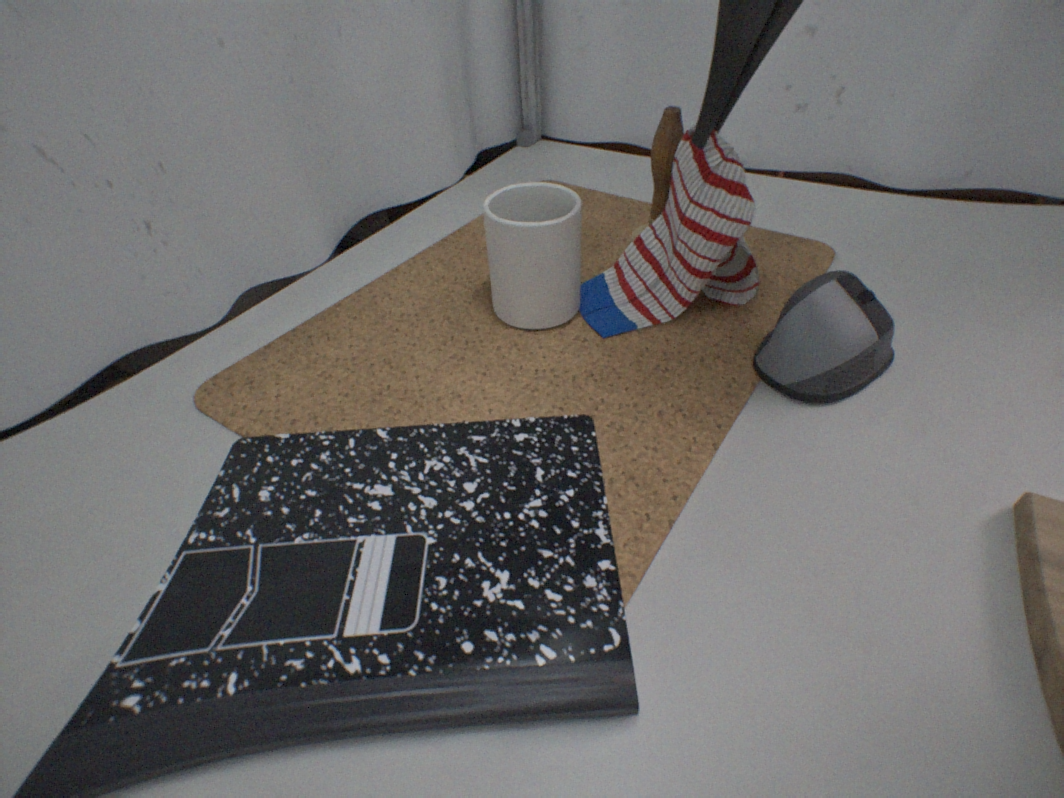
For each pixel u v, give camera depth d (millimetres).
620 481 382
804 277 561
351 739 279
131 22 451
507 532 341
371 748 276
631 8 754
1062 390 441
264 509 363
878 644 305
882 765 270
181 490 394
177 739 275
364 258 623
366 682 283
